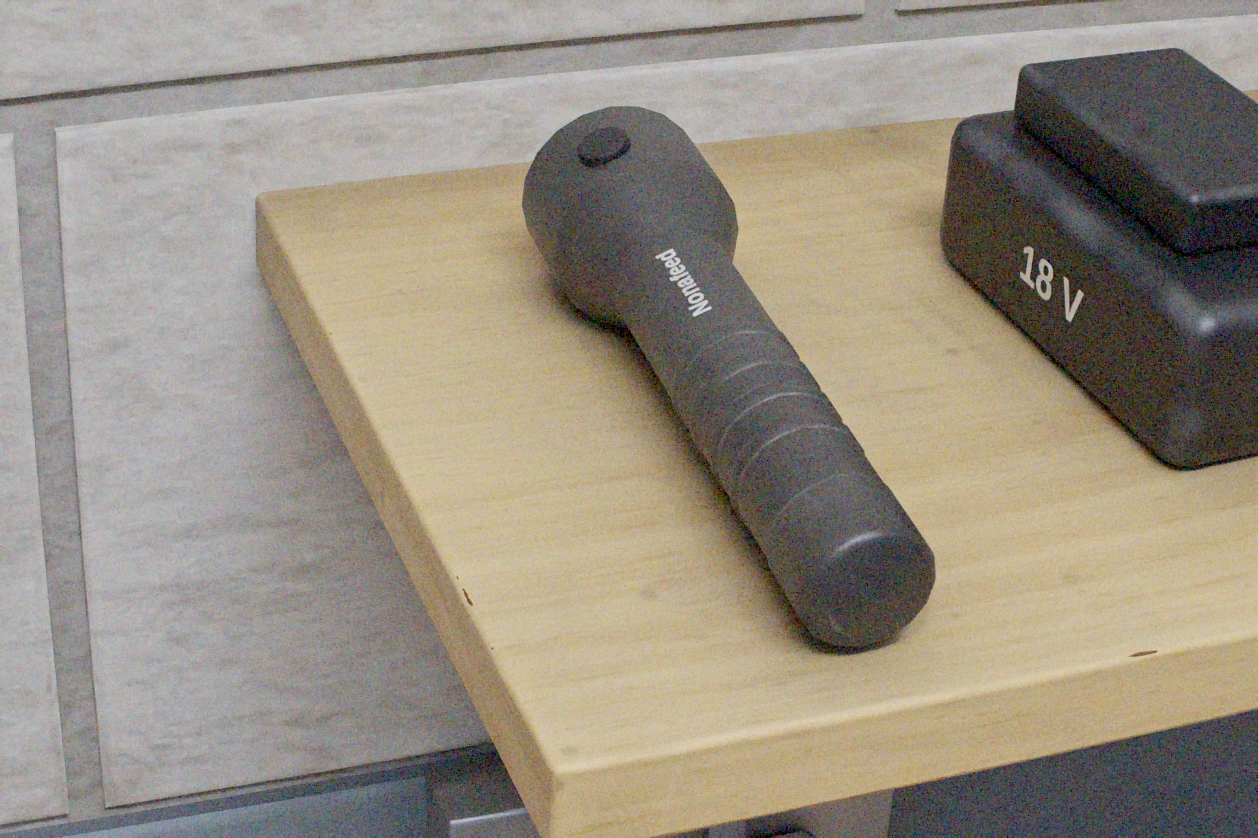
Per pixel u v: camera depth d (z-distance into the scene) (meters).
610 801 0.457
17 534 0.662
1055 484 0.539
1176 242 0.545
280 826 0.744
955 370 0.578
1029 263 0.581
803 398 0.504
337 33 0.621
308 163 0.637
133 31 0.602
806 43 0.674
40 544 0.667
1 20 0.588
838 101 0.683
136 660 0.696
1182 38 0.712
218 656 0.705
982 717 0.480
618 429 0.548
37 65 0.597
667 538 0.514
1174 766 0.872
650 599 0.495
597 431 0.547
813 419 0.496
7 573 0.667
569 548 0.509
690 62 0.663
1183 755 0.871
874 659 0.482
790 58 0.671
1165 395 0.537
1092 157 0.570
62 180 0.616
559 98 0.653
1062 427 0.559
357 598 0.712
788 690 0.472
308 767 0.737
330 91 0.632
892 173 0.665
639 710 0.465
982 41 0.690
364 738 0.738
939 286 0.613
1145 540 0.522
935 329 0.594
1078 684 0.485
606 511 0.521
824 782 0.474
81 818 0.721
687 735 0.459
